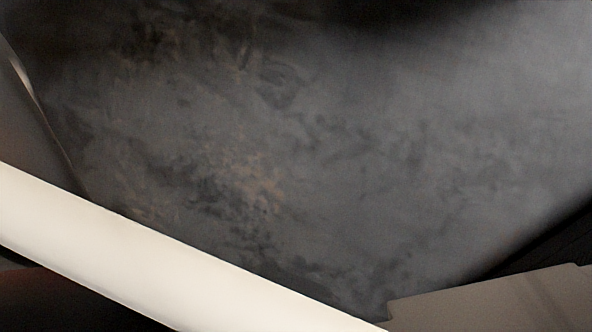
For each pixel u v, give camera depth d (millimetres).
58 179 98
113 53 288
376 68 271
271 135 286
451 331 111
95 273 74
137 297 72
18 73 115
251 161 291
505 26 259
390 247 291
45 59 294
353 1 266
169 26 280
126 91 292
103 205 309
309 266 300
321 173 287
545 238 279
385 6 264
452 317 113
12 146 97
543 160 271
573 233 265
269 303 70
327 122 281
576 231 264
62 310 86
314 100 279
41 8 288
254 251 302
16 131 99
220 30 277
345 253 295
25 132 100
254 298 70
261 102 283
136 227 75
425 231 287
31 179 78
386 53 269
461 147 275
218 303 70
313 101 279
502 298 115
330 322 69
